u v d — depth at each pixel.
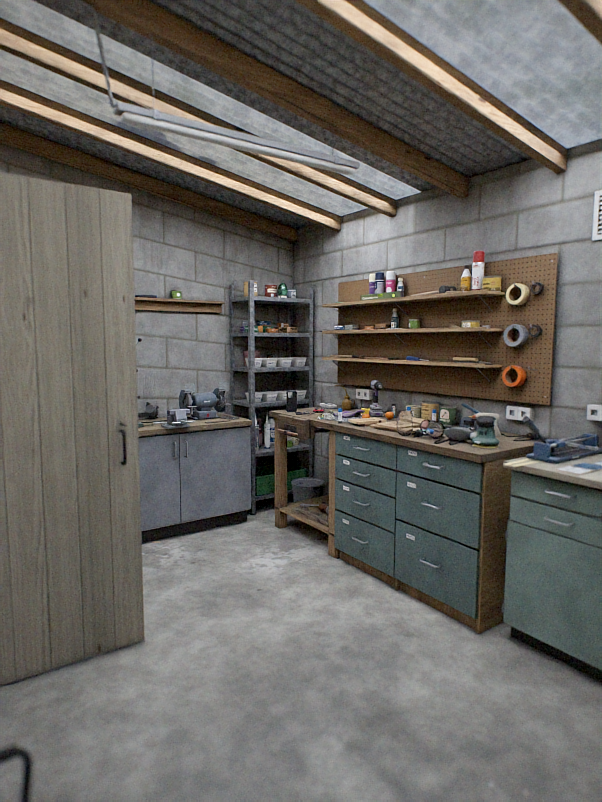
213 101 2.765
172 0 2.071
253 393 4.232
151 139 3.296
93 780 1.712
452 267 3.271
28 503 2.160
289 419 3.645
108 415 2.310
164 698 2.105
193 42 2.173
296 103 2.470
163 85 2.684
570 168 2.692
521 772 1.747
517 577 2.432
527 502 2.369
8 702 2.079
